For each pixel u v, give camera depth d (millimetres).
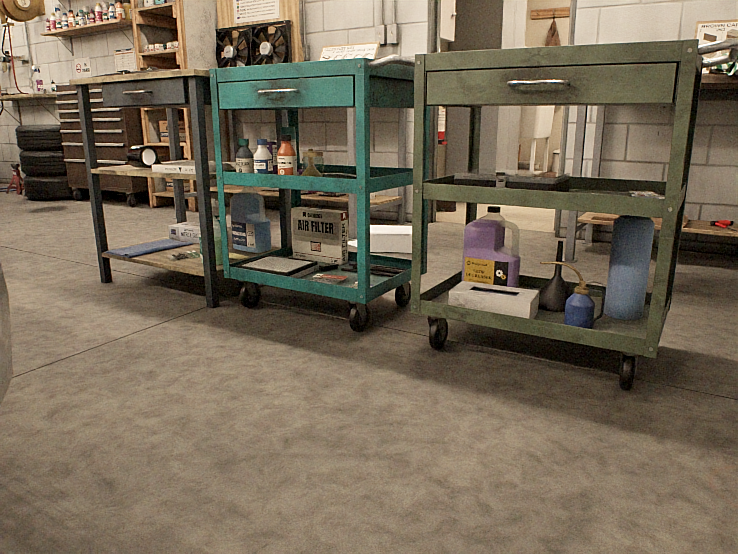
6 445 1232
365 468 1159
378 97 1747
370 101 1711
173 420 1344
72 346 1784
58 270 2698
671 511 1018
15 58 5765
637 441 1246
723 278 2524
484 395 1464
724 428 1292
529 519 1005
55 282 2496
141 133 4574
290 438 1269
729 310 2098
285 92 1721
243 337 1860
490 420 1342
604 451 1210
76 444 1240
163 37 4504
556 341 1816
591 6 3009
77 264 2810
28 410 1385
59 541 947
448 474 1138
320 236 2277
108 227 3784
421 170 1585
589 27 3039
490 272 1814
